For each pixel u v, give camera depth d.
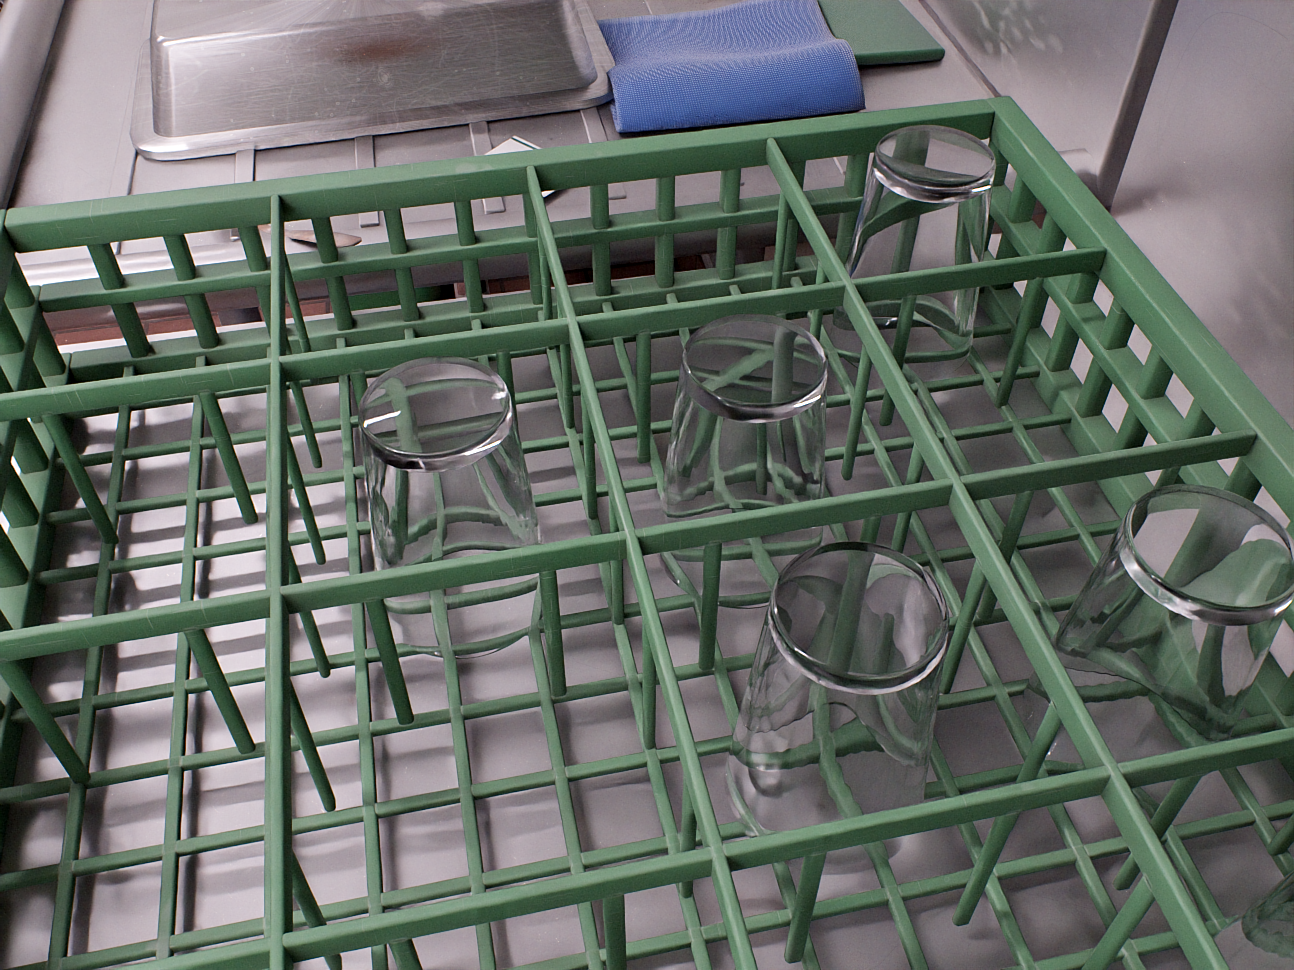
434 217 0.724
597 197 0.590
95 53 0.866
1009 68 0.800
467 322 0.625
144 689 0.467
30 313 0.556
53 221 0.536
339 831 0.440
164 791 0.451
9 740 0.454
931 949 0.410
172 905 0.407
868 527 0.431
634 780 0.454
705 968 0.392
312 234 0.641
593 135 0.784
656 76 0.797
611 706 0.477
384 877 0.427
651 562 0.528
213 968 0.310
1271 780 0.455
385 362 0.480
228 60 0.754
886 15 0.887
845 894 0.423
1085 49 0.705
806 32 0.853
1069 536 0.523
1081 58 0.711
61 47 0.873
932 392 0.593
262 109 0.773
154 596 0.515
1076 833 0.426
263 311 0.595
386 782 0.453
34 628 0.380
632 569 0.403
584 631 0.502
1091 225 0.534
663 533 0.409
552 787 0.452
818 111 0.794
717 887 0.326
